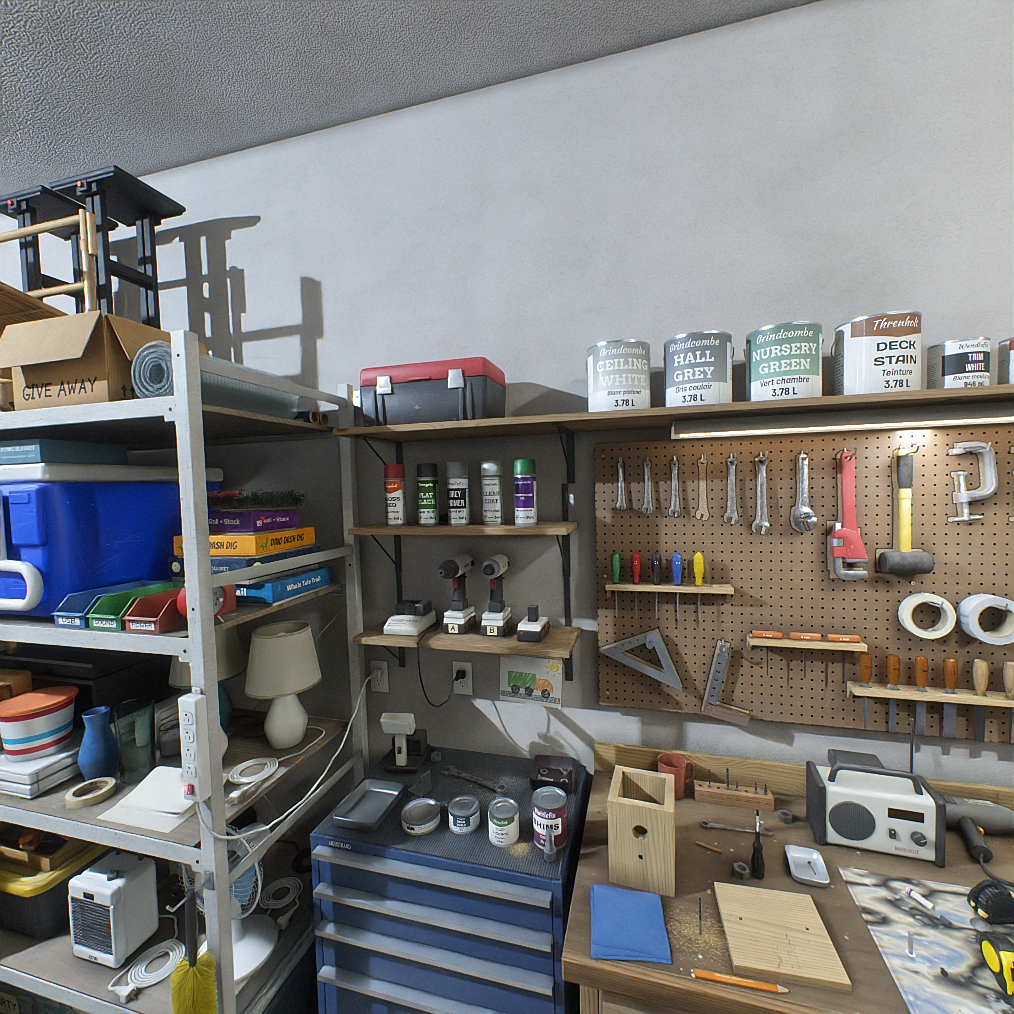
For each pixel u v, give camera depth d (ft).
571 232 4.859
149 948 4.512
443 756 5.171
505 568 4.949
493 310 5.114
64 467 4.235
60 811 4.161
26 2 4.026
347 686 5.839
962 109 3.975
